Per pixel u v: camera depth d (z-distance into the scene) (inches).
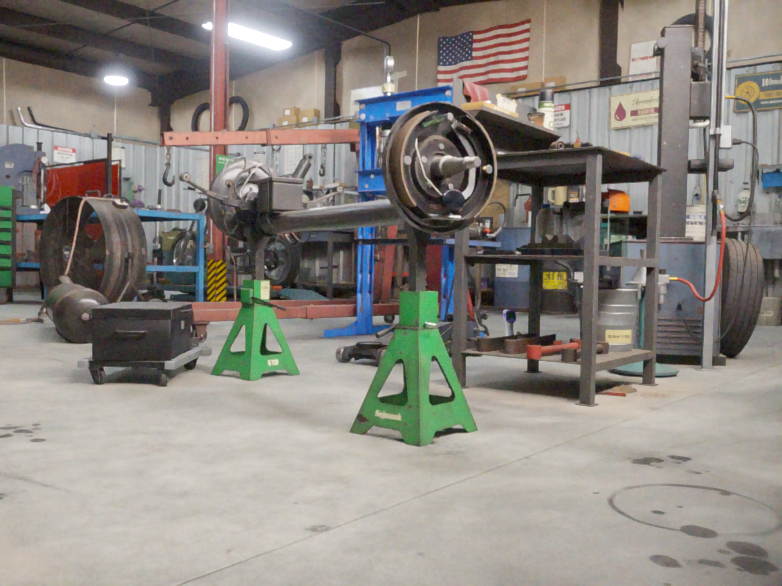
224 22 311.16
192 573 43.72
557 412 95.57
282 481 62.64
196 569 44.30
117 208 229.41
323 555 46.84
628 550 48.75
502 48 357.97
